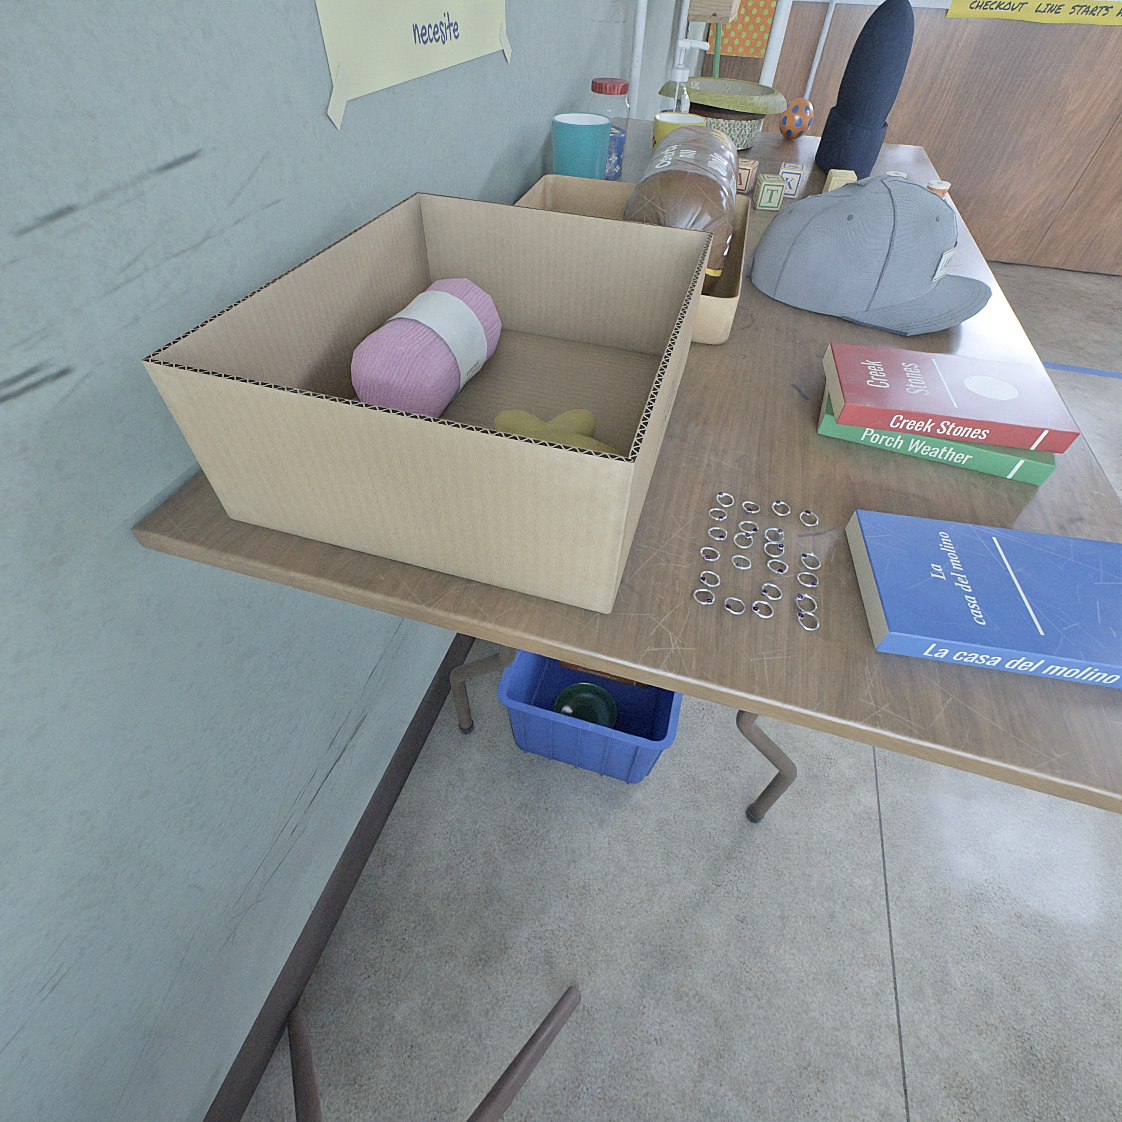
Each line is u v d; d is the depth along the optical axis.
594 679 1.188
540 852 0.963
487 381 0.527
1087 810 1.046
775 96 1.103
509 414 0.437
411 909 0.902
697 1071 0.786
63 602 0.364
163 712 0.463
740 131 1.138
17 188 0.293
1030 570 0.367
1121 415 1.961
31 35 0.286
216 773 0.543
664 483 0.445
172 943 0.542
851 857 0.976
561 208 0.865
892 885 0.950
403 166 0.603
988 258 2.902
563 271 0.540
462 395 0.510
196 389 0.315
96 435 0.359
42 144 0.299
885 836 1.001
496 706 1.143
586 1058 0.790
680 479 0.449
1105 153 2.532
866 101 0.959
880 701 0.321
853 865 0.968
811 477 0.456
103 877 0.446
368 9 0.501
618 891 0.928
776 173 1.067
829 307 0.650
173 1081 0.596
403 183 0.610
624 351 0.576
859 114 0.978
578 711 1.131
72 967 0.439
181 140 0.369
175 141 0.365
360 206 0.551
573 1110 0.756
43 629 0.356
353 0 0.482
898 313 0.635
